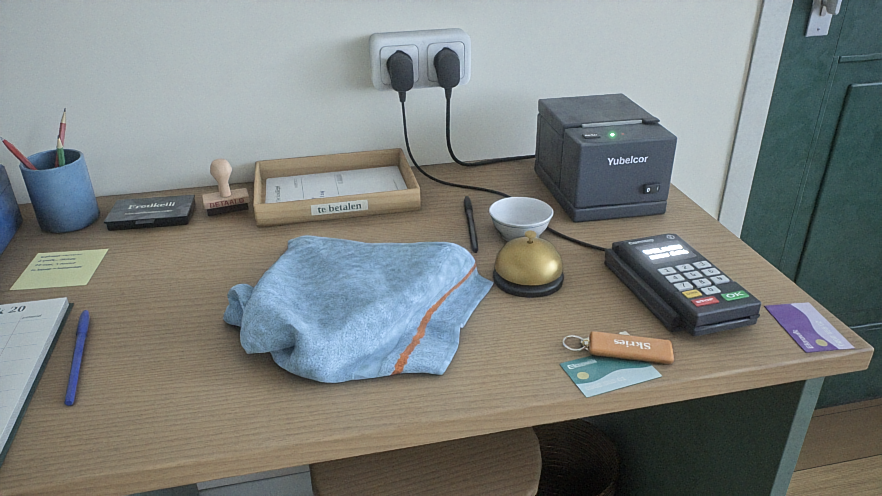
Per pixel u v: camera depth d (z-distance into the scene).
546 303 0.808
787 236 1.426
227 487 1.418
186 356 0.731
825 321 0.770
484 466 0.963
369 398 0.671
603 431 1.380
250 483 1.426
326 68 1.063
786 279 0.847
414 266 0.791
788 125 1.294
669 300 0.767
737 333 0.754
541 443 1.370
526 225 0.899
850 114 1.315
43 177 0.929
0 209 0.932
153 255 0.916
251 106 1.066
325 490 0.930
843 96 1.299
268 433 0.632
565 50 1.131
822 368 0.726
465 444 0.999
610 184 0.959
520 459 0.973
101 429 0.639
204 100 1.047
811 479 1.529
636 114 1.011
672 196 1.052
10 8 0.935
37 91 0.991
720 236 0.942
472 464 0.966
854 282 1.534
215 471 0.617
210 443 0.623
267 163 1.105
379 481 0.942
